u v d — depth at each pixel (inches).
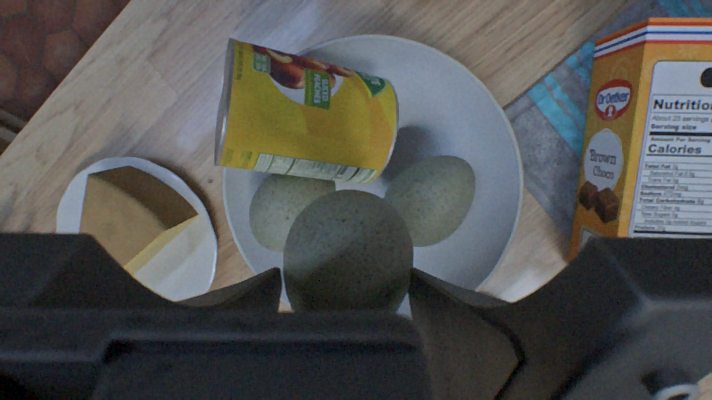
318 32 11.54
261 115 7.63
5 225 14.13
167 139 12.74
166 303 2.49
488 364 3.00
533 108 11.16
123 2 42.22
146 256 12.02
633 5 10.33
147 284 13.61
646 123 8.72
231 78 7.31
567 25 10.76
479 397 3.20
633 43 8.83
